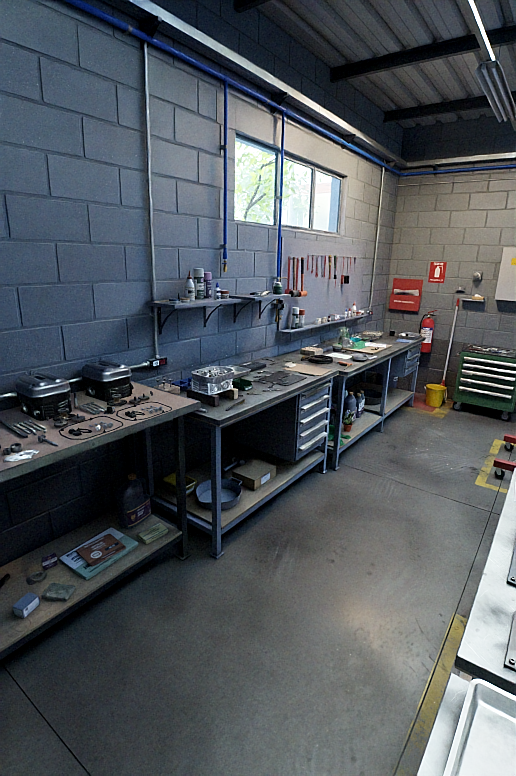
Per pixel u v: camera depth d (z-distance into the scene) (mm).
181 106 2401
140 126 2214
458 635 1954
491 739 705
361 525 2794
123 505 2323
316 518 2862
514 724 729
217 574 2322
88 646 1851
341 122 3632
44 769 1371
